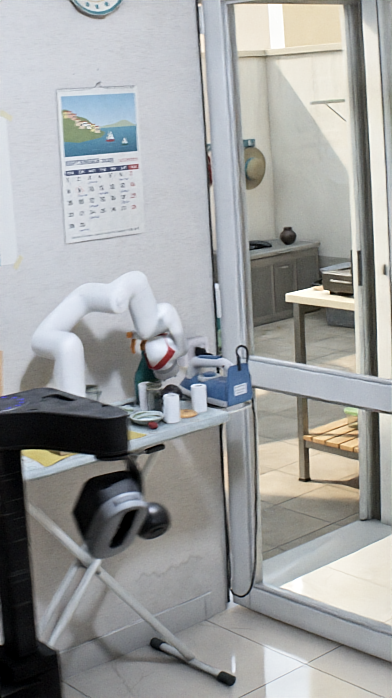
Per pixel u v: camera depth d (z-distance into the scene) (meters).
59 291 3.379
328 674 3.304
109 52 3.470
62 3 3.363
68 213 3.386
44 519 3.079
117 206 3.493
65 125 3.373
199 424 3.180
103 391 3.485
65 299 3.203
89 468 3.459
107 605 3.514
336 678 3.274
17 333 3.295
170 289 3.634
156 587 3.633
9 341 3.279
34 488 3.340
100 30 3.448
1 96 3.246
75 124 3.394
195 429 3.170
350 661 3.370
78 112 3.399
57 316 3.165
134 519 1.356
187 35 3.654
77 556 3.156
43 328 3.126
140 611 3.293
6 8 3.248
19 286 3.296
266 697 3.203
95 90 3.435
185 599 3.710
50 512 3.376
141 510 1.346
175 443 3.664
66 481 3.409
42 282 3.343
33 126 3.313
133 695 3.280
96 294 3.161
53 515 3.383
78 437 1.374
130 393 3.548
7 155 3.261
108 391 3.496
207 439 3.747
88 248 3.439
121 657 3.530
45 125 3.337
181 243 3.657
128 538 1.384
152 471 3.609
